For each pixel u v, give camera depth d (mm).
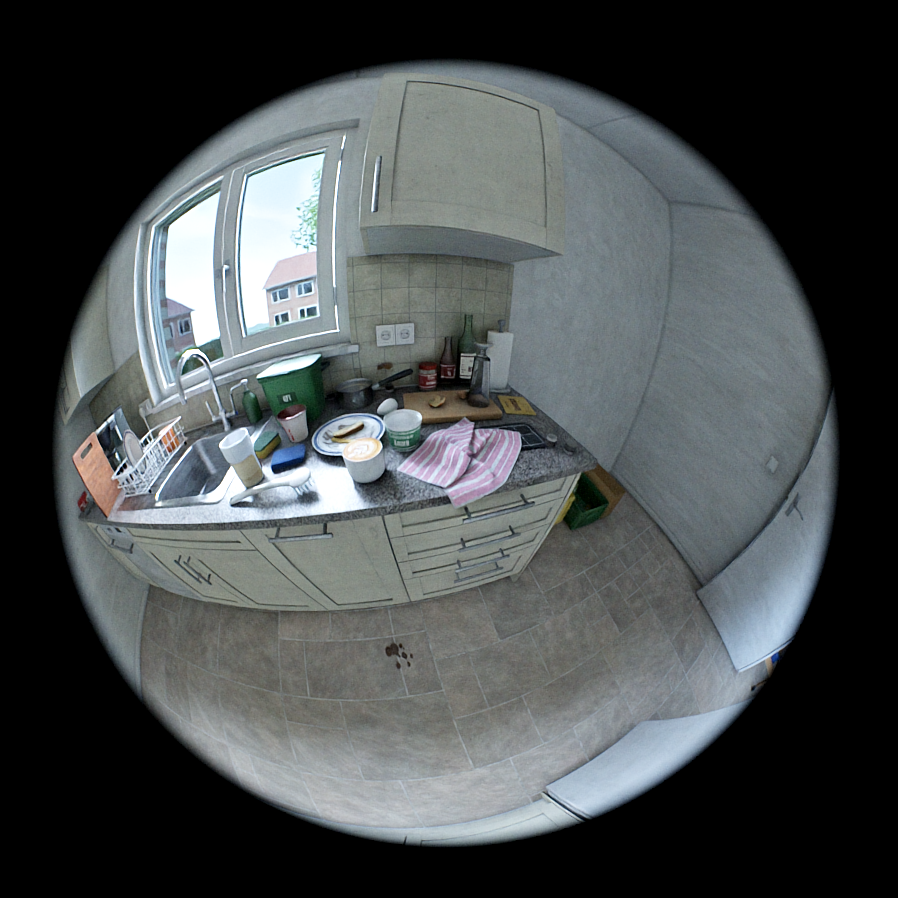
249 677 455
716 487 800
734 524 606
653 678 434
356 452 439
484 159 231
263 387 550
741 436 578
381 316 721
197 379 606
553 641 813
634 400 1398
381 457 452
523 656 771
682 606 723
